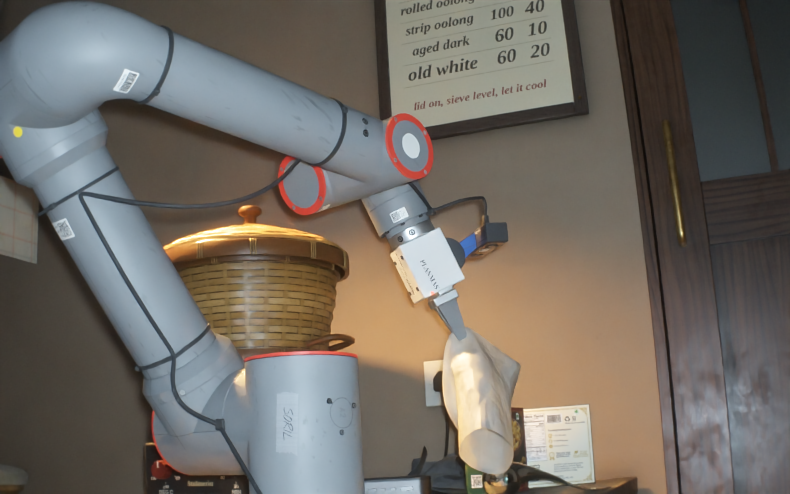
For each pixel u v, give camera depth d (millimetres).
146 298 909
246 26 2026
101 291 908
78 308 2026
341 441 856
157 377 932
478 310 1704
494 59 1779
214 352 944
